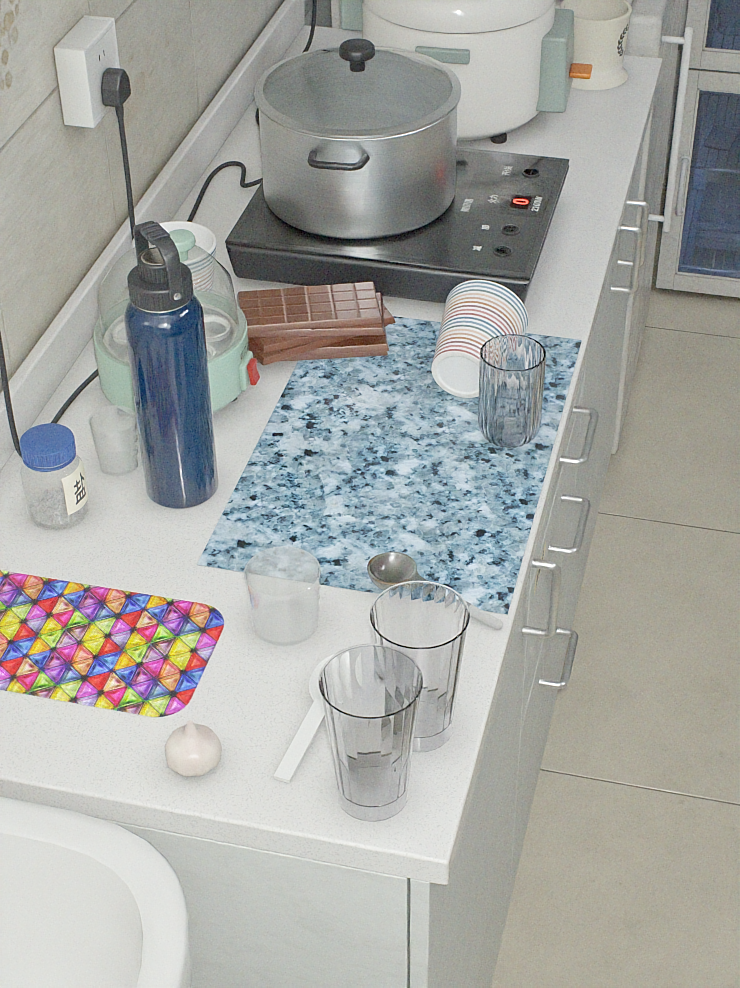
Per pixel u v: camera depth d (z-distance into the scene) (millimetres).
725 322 3315
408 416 1733
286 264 1902
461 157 2056
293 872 1340
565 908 2218
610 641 2612
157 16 1964
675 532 2816
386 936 1363
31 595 1525
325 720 1401
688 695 2520
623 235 2365
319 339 1802
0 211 1627
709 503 2875
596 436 2424
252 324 1787
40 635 1483
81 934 1318
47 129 1707
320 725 1390
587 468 2339
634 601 2683
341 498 1629
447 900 1443
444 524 1597
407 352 1826
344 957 1396
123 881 1254
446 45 2095
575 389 1782
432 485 1644
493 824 1750
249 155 2189
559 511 1987
